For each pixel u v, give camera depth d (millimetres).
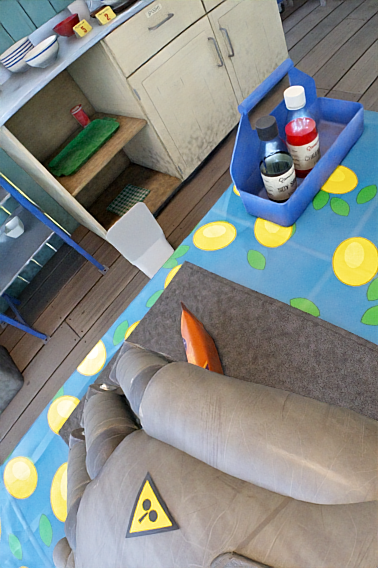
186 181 1816
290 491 52
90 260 1619
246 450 57
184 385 69
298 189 452
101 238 1849
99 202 1886
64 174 1378
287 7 2602
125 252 1296
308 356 389
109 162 1868
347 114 529
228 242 522
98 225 1476
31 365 1570
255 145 479
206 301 478
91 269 1747
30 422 1406
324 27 2203
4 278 1381
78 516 69
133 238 1276
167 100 1412
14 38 1249
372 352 365
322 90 1816
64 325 1617
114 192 1880
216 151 1862
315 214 489
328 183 509
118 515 60
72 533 71
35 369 1548
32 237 1453
